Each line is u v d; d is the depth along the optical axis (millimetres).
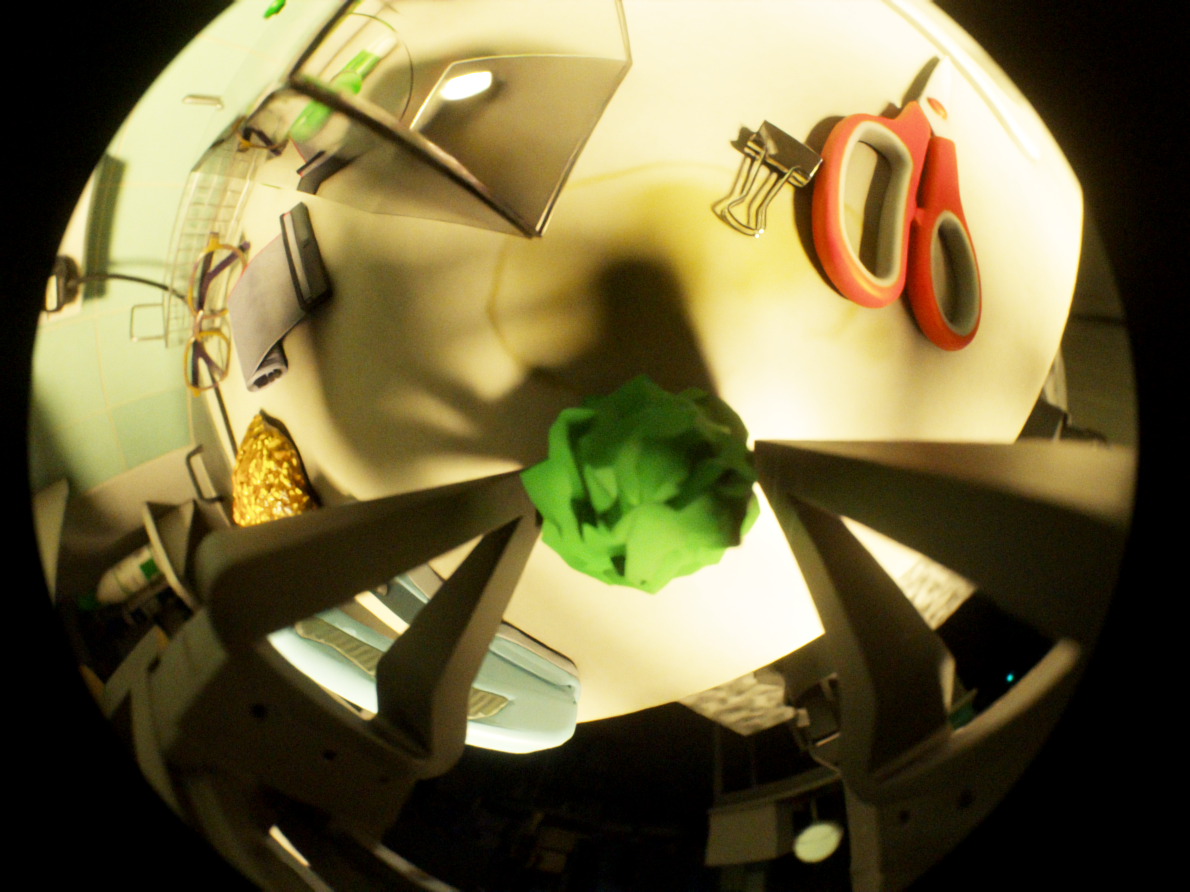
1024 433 113
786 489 52
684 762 1711
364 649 75
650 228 69
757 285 67
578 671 125
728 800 602
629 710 130
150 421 141
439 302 88
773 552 87
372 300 93
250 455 108
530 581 111
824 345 67
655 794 2156
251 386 98
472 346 89
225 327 131
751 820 442
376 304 93
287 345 111
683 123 56
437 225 80
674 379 80
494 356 89
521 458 96
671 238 69
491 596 54
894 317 58
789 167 50
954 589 213
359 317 96
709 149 58
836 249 50
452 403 97
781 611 93
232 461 178
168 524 211
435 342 92
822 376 70
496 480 60
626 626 109
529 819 1020
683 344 77
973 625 767
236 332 89
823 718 187
